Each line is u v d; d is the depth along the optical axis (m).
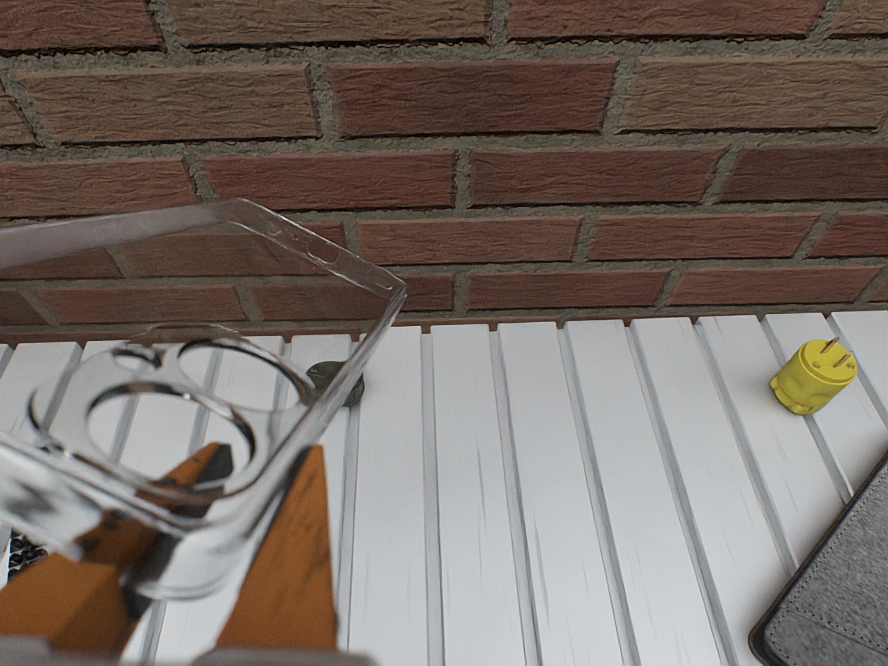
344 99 0.434
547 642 0.349
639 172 0.495
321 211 0.523
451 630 0.354
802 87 0.434
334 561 0.379
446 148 0.471
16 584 0.067
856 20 0.395
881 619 0.331
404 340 0.485
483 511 0.398
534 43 0.403
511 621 0.356
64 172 0.482
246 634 0.061
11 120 0.442
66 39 0.394
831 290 0.628
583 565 0.376
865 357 0.471
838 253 0.581
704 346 0.490
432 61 0.412
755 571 0.373
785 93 0.438
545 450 0.424
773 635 0.328
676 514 0.395
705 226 0.547
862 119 0.457
